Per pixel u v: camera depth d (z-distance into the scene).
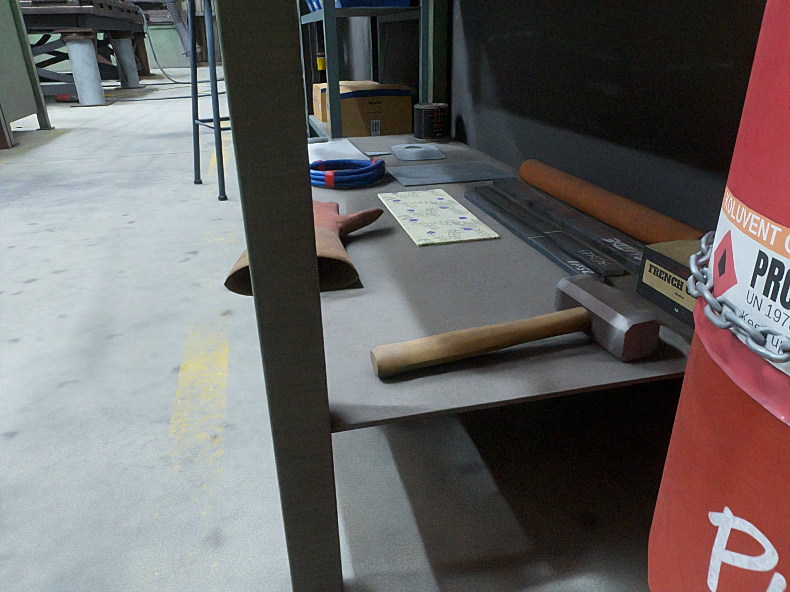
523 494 0.671
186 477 0.708
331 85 1.792
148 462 0.734
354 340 0.588
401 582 0.567
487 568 0.579
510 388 0.503
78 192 2.041
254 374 0.920
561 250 0.786
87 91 4.634
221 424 0.803
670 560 0.362
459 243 0.850
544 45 1.146
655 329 0.529
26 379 0.920
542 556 0.591
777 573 0.271
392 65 2.367
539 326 0.549
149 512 0.657
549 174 1.063
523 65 1.243
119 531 0.632
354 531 0.626
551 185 1.046
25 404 0.857
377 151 1.525
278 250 0.380
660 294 0.638
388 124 1.981
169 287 1.248
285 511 0.468
